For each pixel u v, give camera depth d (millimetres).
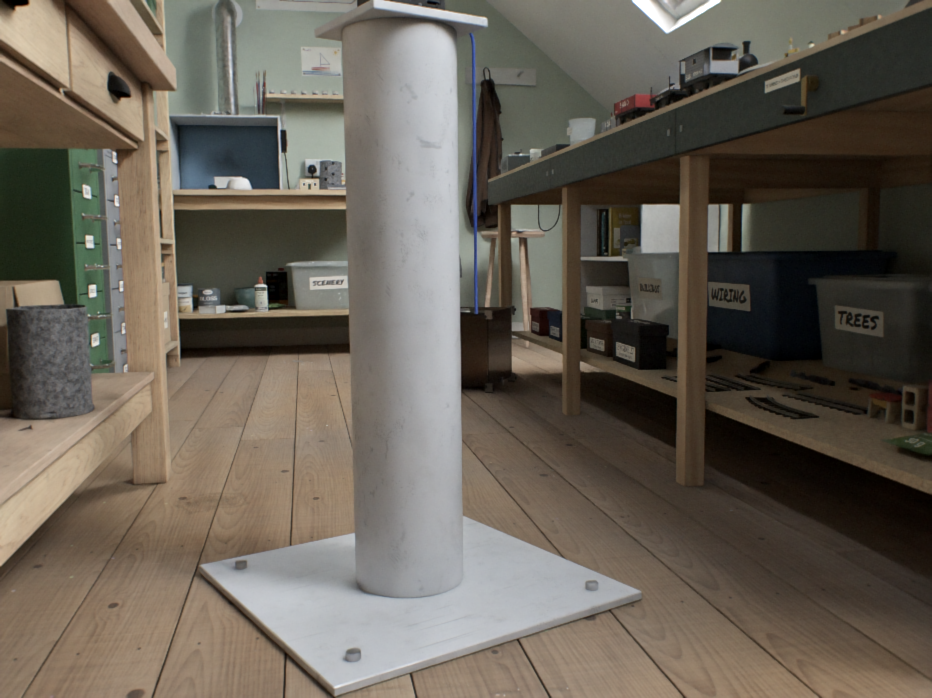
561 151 2498
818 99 1257
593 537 1520
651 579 1322
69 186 2097
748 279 2569
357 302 1214
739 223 3645
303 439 2360
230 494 1822
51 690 1004
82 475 1298
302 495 1808
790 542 1482
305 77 4719
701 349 1815
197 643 1121
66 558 1445
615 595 1230
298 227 4793
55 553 1470
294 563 1373
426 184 1177
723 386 2030
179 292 4378
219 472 2010
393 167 1166
